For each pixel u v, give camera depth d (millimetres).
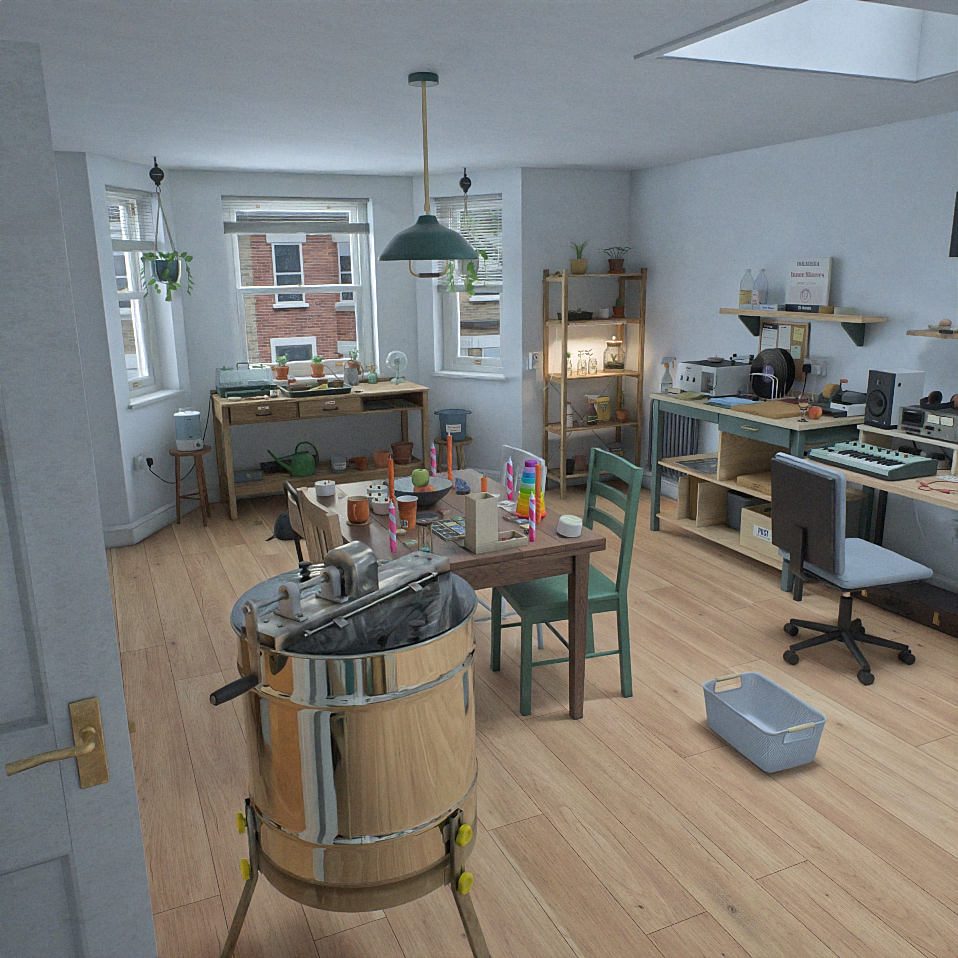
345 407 6060
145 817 2716
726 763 2958
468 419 6656
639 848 2536
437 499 3446
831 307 4594
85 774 1339
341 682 1656
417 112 3760
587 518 3594
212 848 2566
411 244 3024
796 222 4911
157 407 5688
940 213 4086
